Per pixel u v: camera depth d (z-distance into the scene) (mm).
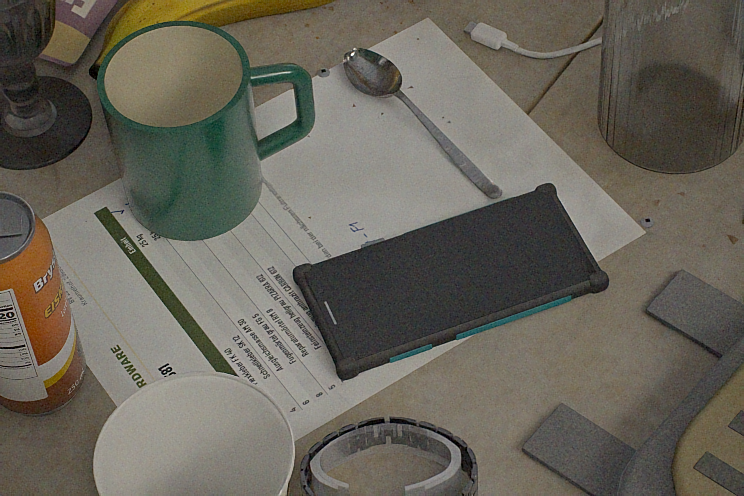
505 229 1039
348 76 1121
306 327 1019
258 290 1036
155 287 1040
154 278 1044
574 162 1082
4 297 901
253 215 1069
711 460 906
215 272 1045
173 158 997
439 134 1088
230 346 1013
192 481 918
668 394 981
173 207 1031
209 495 928
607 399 981
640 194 1065
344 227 1060
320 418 982
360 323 1004
